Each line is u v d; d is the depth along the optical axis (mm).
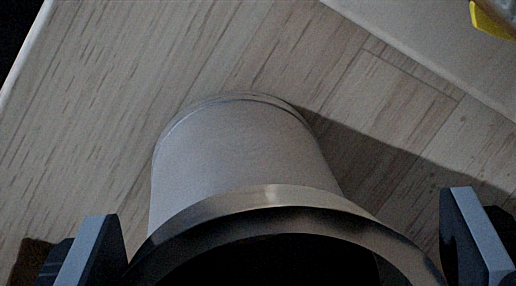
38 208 239
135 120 229
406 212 259
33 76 218
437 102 241
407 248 152
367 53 229
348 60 230
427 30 213
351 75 232
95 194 240
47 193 237
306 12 221
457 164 253
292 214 144
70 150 231
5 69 1119
